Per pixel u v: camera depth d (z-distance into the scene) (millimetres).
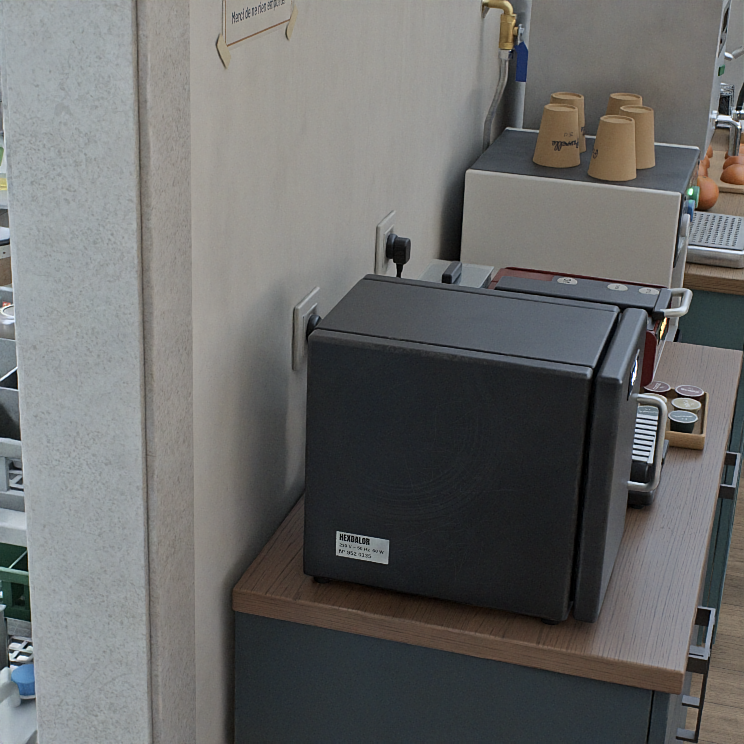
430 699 1702
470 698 1686
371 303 1705
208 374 1603
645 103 2804
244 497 1775
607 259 2499
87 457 1476
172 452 1501
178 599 1576
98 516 1497
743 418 2946
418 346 1591
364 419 1626
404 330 1632
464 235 2553
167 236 1412
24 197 1392
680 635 1654
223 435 1675
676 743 2221
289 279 1823
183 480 1542
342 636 1704
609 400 1540
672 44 2752
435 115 2430
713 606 3108
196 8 1434
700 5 2715
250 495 1795
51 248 1403
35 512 1517
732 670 3218
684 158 2637
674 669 1594
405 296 1731
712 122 2897
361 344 1597
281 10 1658
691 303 2890
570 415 1558
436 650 1676
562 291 1920
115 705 1578
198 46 1451
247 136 1615
